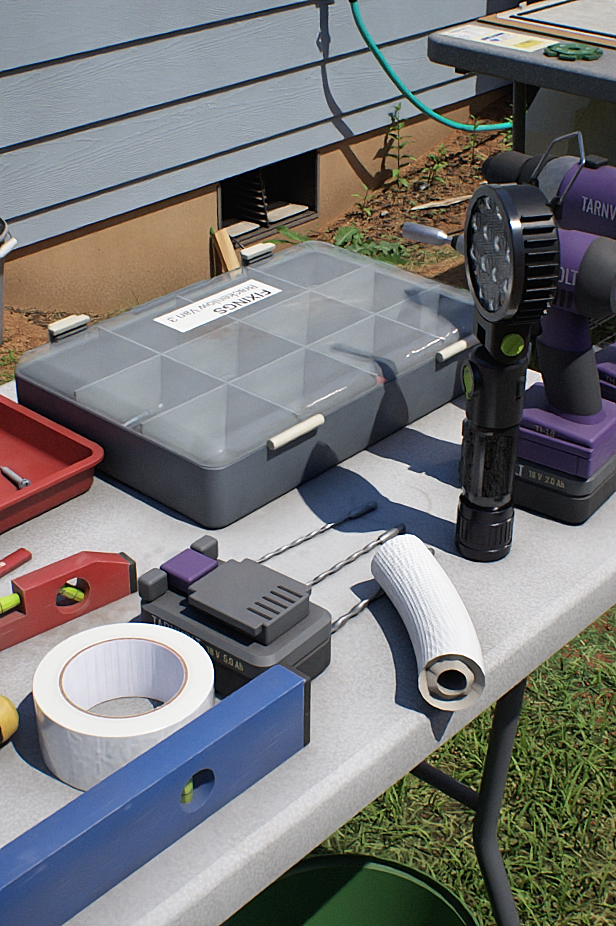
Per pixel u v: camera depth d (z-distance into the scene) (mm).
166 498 1146
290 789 872
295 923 1484
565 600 1050
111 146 3600
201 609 937
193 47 3694
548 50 2452
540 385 1175
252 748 859
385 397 1232
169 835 825
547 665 2170
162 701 941
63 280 3660
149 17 3541
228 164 3946
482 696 988
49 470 1197
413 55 4395
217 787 845
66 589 1010
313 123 4158
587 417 1115
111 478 1194
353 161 4383
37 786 872
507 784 1943
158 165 3738
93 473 1168
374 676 969
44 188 3480
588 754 1998
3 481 1180
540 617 1031
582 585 1067
